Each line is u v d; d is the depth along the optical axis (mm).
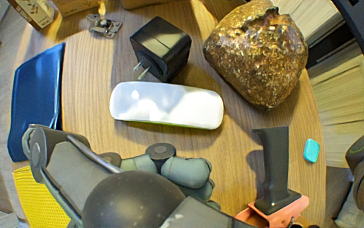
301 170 208
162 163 75
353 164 163
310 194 204
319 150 217
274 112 217
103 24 200
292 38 142
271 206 151
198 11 234
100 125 193
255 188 198
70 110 192
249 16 149
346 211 951
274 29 144
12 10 1159
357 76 594
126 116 175
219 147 203
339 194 1164
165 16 227
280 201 153
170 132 200
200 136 203
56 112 182
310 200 202
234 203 193
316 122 224
